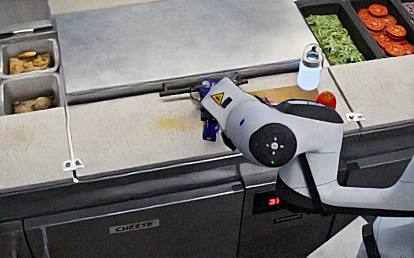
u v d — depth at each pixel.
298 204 1.009
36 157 1.518
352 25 1.993
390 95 1.708
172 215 1.691
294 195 1.010
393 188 0.946
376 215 0.965
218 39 1.792
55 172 1.488
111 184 1.524
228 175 1.699
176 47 1.762
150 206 1.644
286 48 1.775
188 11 1.880
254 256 1.960
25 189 1.470
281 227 1.881
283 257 2.009
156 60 1.722
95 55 1.730
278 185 1.036
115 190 1.626
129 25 1.826
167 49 1.755
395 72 1.775
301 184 1.004
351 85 1.731
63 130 1.582
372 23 2.011
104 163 1.513
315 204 0.999
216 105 1.068
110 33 1.798
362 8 2.094
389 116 1.652
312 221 1.901
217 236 1.820
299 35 1.817
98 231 1.661
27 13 1.875
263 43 1.786
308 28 1.842
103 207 1.637
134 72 1.686
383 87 1.730
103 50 1.745
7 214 1.588
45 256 1.602
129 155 1.532
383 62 1.803
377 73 1.769
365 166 1.760
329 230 1.981
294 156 0.951
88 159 1.520
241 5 1.909
